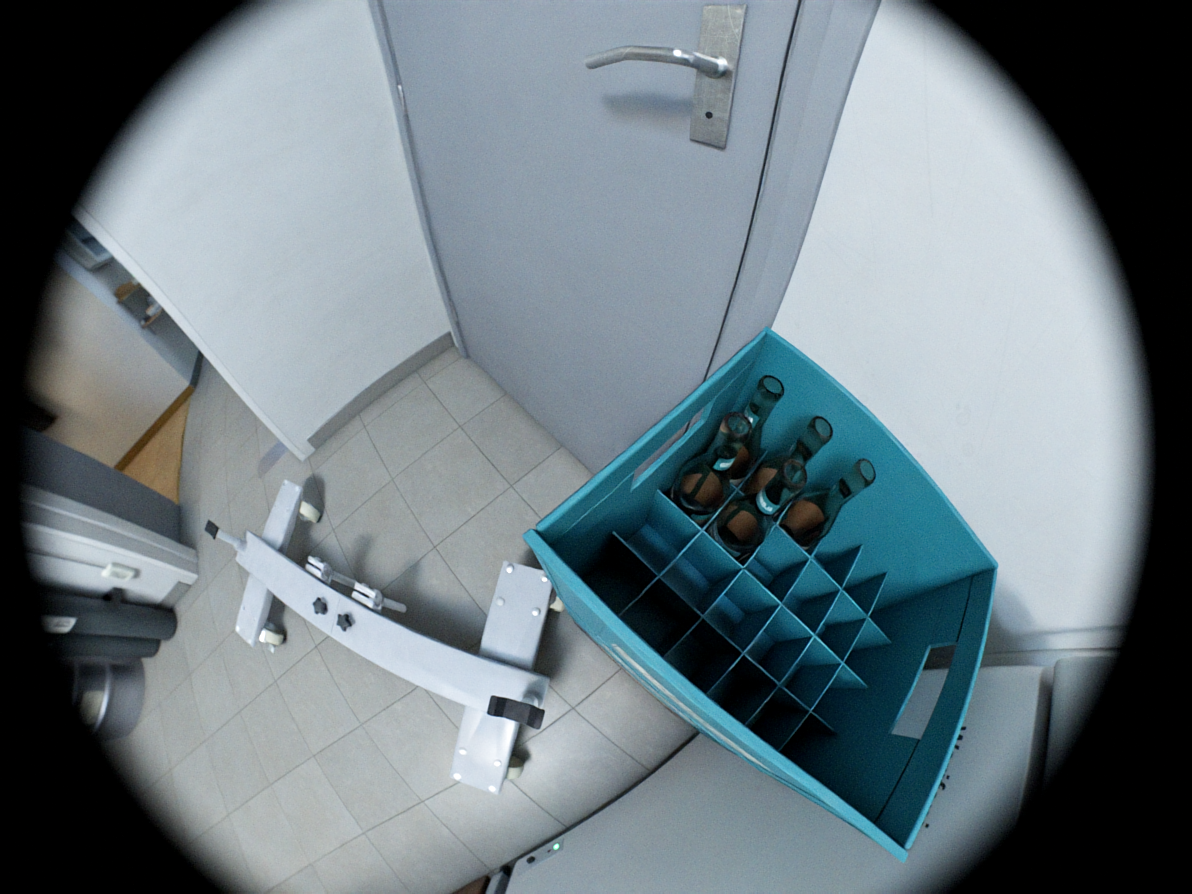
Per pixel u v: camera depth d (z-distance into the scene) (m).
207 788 0.379
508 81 0.292
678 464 0.382
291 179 0.468
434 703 0.735
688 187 0.292
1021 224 0.074
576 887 0.276
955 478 0.215
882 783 0.124
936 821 0.086
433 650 0.650
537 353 0.858
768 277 0.290
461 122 0.421
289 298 0.716
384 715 0.691
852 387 0.295
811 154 0.160
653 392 0.604
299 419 1.013
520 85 0.290
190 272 0.395
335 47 0.289
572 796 0.601
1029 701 0.088
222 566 0.854
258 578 0.682
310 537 0.966
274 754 0.522
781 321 0.325
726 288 0.357
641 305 0.487
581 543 0.305
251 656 0.694
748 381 0.375
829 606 0.315
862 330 0.247
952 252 0.125
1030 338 0.101
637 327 0.527
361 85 0.400
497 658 0.692
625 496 0.304
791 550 0.365
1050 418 0.105
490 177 0.505
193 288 0.424
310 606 0.667
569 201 0.433
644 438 0.247
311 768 0.531
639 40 0.165
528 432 1.173
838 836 0.139
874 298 0.215
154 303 0.981
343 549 0.954
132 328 0.850
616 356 0.620
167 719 0.458
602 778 0.633
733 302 0.352
